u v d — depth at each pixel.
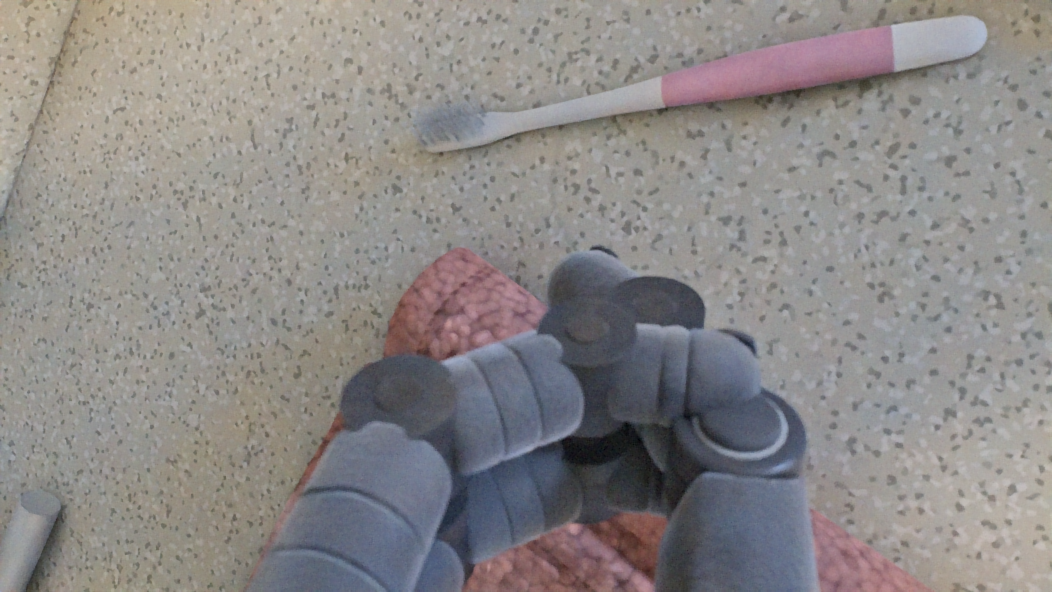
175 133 0.382
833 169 0.272
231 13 0.365
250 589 0.136
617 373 0.173
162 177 0.387
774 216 0.281
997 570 0.261
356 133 0.344
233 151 0.369
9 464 0.441
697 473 0.167
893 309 0.268
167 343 0.391
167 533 0.398
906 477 0.269
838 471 0.277
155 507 0.401
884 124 0.266
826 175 0.273
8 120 0.403
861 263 0.271
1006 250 0.255
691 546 0.153
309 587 0.132
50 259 0.419
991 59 0.253
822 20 0.271
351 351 0.351
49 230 0.418
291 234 0.360
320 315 0.356
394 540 0.143
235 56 0.366
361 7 0.339
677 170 0.292
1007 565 0.259
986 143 0.255
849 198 0.271
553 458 0.190
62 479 0.425
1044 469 0.254
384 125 0.338
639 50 0.295
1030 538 0.257
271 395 0.369
